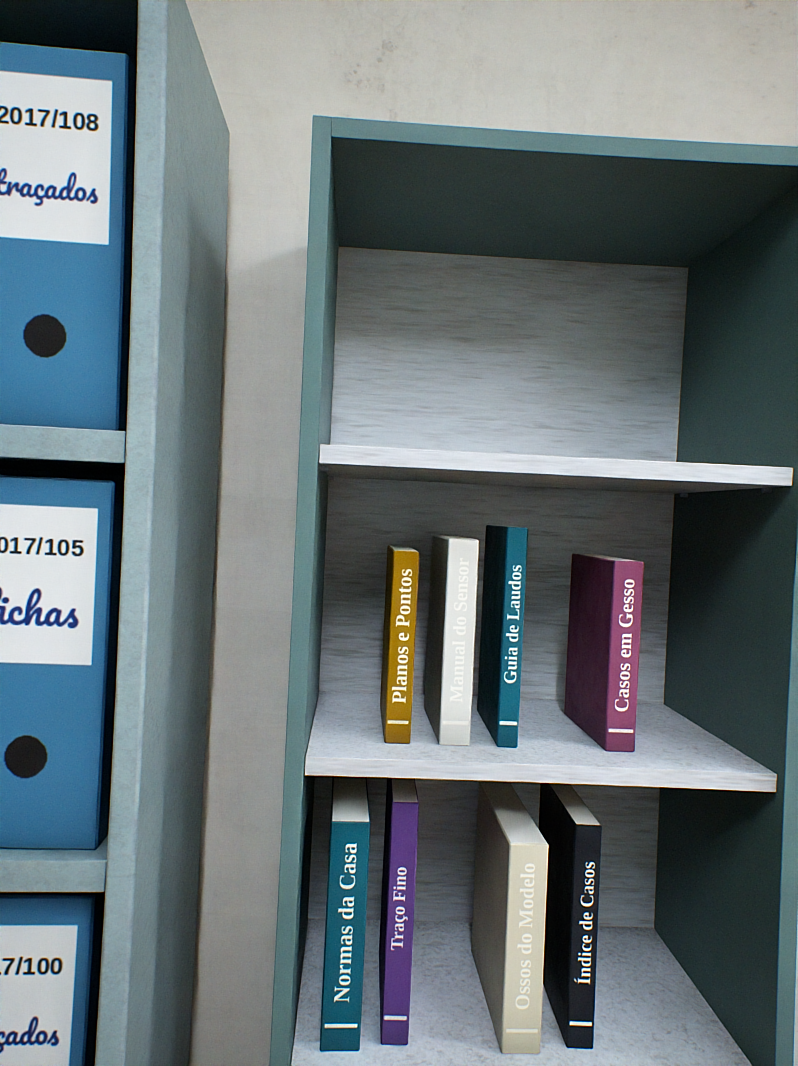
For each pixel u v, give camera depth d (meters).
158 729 0.736
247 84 1.023
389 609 0.823
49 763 0.696
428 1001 0.872
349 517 1.024
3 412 0.693
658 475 0.759
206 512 0.917
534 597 1.039
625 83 1.048
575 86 1.045
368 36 1.030
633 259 1.016
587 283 1.034
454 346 1.026
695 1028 0.854
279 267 1.030
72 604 0.694
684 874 0.970
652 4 1.048
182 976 0.920
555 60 1.043
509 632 0.806
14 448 0.670
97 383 0.695
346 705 0.954
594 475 0.756
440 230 0.943
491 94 1.040
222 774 1.041
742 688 0.845
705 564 0.945
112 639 0.710
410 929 0.797
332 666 1.028
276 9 1.023
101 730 0.698
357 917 0.784
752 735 0.822
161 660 0.733
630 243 0.960
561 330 1.033
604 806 1.050
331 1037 0.785
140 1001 0.728
